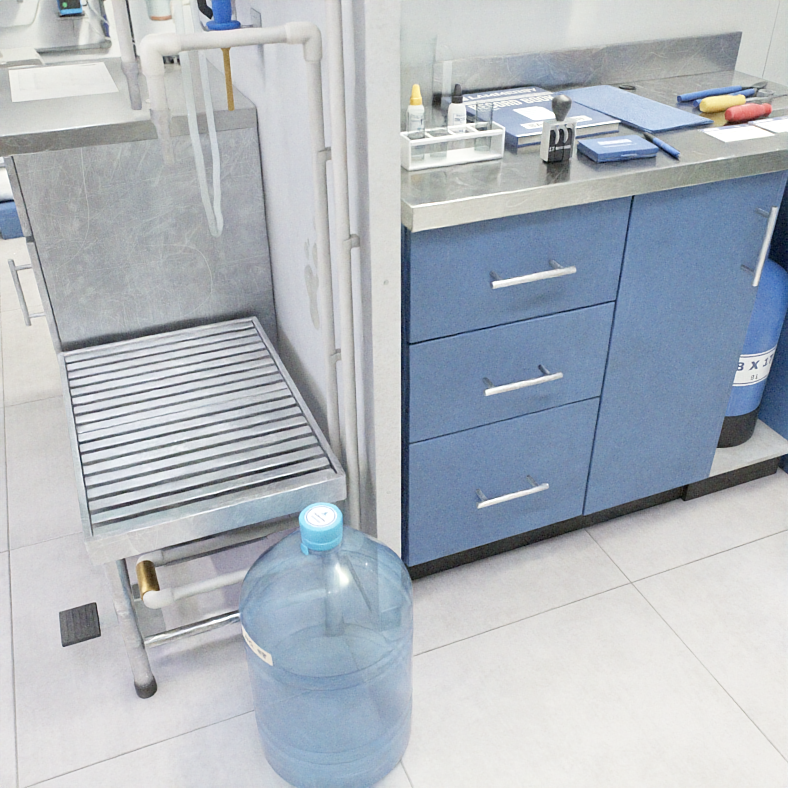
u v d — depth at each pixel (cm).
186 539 134.5
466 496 159.5
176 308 181.9
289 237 163.9
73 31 346.8
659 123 152.2
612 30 173.7
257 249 181.9
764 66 193.4
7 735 145.7
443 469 153.4
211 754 142.4
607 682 153.9
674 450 176.5
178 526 132.6
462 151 139.5
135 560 180.7
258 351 176.7
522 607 169.0
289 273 170.6
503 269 134.9
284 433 151.2
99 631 145.6
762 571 176.8
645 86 176.8
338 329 145.1
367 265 121.8
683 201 141.9
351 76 111.9
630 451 171.1
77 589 173.8
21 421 224.0
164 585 174.6
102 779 138.8
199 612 168.5
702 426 175.8
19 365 247.8
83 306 173.8
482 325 139.3
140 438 150.4
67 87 179.3
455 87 144.4
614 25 173.3
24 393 235.3
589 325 148.5
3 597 172.2
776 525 188.4
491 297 137.0
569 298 143.5
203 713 149.1
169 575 177.0
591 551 182.0
